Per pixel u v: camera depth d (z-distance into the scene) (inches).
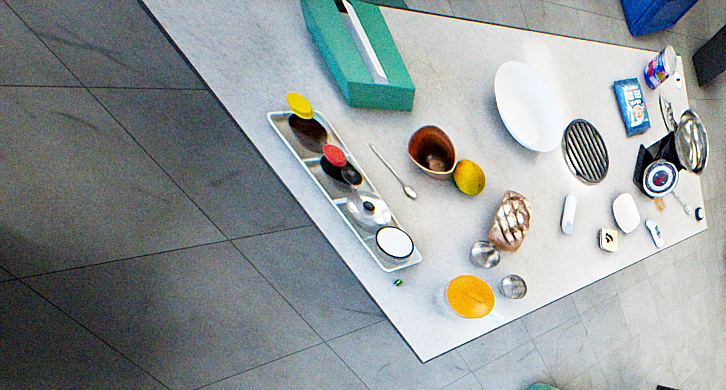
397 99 24.10
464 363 58.41
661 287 97.70
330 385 45.33
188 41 18.23
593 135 38.70
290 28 20.82
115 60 30.19
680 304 106.84
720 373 138.35
